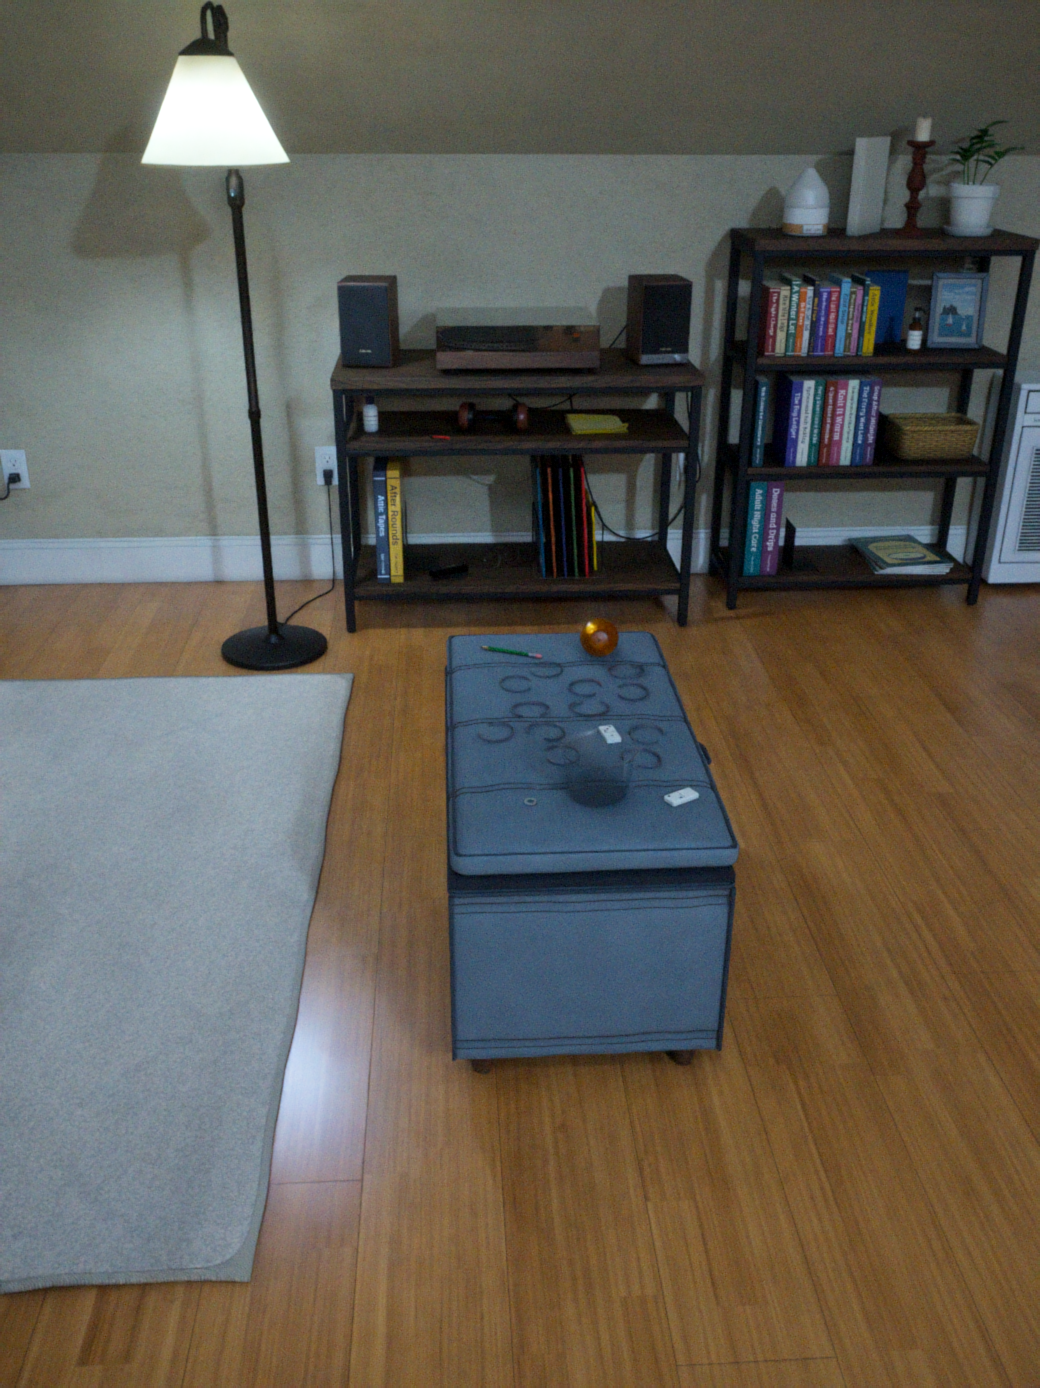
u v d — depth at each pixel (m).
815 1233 1.664
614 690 2.175
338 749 2.862
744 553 3.620
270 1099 1.866
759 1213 1.693
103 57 3.027
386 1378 1.473
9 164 3.353
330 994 2.100
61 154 3.351
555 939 1.789
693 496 3.393
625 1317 1.548
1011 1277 1.604
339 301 3.242
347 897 2.353
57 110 3.195
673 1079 1.923
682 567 3.478
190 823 2.577
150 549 3.811
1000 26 3.035
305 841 2.509
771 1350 1.509
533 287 3.571
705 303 3.619
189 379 3.620
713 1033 1.891
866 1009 2.072
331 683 3.181
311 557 3.853
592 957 1.806
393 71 3.106
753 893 2.372
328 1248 1.639
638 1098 1.886
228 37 2.980
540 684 2.196
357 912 2.310
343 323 3.265
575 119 3.296
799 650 3.410
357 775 2.774
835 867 2.453
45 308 3.513
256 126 2.588
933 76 3.190
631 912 1.782
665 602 3.727
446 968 2.164
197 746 2.881
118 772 2.769
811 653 3.392
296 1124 1.835
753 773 2.791
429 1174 1.752
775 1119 1.849
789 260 3.583
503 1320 1.544
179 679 3.198
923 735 2.961
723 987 1.845
